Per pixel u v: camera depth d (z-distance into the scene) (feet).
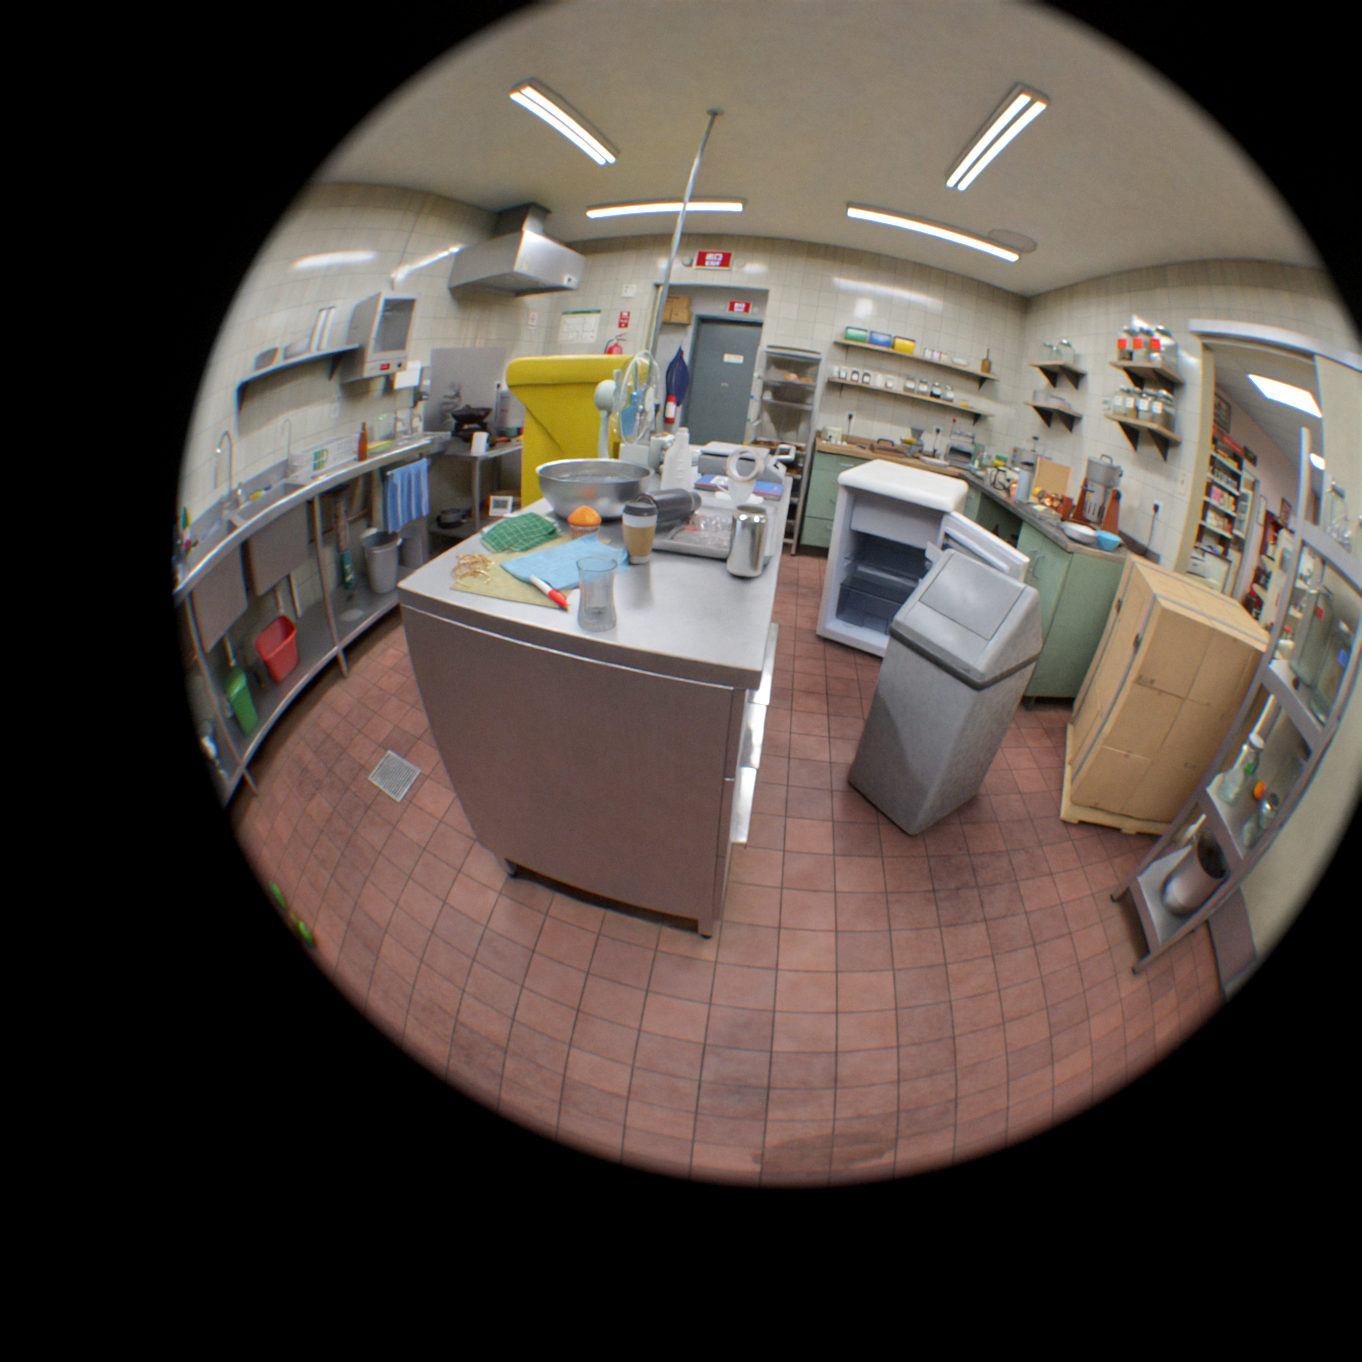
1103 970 2.184
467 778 2.537
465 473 10.322
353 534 6.105
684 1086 1.354
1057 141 2.975
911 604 4.633
